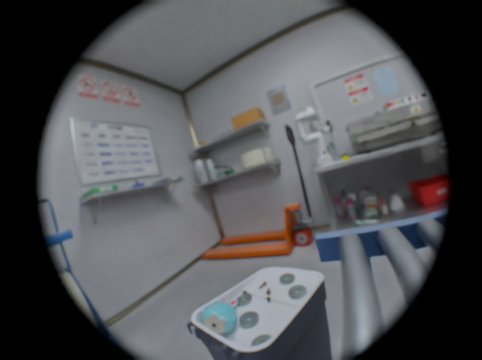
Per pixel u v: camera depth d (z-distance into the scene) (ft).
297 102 6.658
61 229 3.603
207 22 5.181
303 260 4.944
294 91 6.645
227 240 7.905
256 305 1.486
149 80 7.102
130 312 4.345
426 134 4.947
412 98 4.328
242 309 1.484
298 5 5.190
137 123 6.267
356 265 0.887
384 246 1.038
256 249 6.003
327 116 6.278
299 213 5.921
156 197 6.295
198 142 8.894
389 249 0.956
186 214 7.327
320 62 6.090
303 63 6.347
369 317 0.551
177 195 7.161
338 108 6.080
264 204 7.793
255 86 7.272
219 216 8.929
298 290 1.520
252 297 1.614
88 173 4.478
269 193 7.626
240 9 4.976
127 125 5.853
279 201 7.481
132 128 6.021
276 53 6.710
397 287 2.757
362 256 0.974
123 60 5.558
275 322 1.236
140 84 6.714
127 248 4.959
